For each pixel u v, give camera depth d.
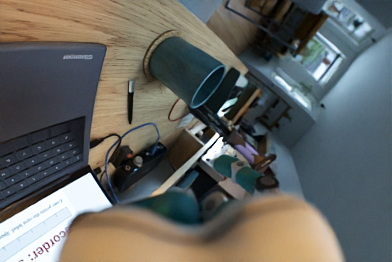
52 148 0.146
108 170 0.362
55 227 0.150
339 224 0.949
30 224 0.126
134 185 0.685
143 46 0.187
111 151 0.315
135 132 0.352
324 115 2.654
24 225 0.119
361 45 2.254
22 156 0.110
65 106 0.133
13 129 0.089
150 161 0.452
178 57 0.193
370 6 1.566
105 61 0.156
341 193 1.174
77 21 0.096
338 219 0.998
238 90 0.839
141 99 0.279
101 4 0.101
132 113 0.275
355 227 0.781
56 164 0.167
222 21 1.631
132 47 0.174
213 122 0.503
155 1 0.143
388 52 1.371
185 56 0.192
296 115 3.044
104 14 0.112
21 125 0.096
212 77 0.253
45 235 0.134
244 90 1.161
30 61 0.075
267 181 0.097
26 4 0.054
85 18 0.100
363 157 1.153
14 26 0.056
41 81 0.093
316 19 1.241
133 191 0.658
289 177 1.924
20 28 0.061
